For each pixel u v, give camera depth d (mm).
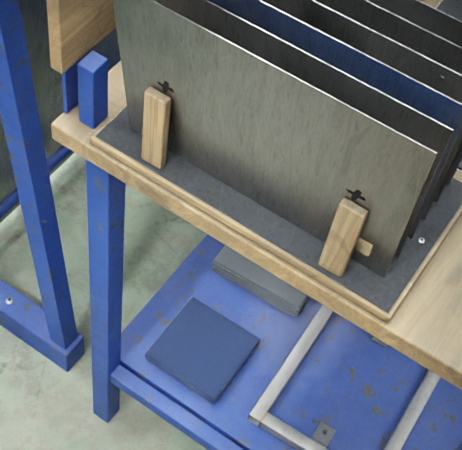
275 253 1043
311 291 1042
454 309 1021
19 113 1338
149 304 1788
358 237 987
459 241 1076
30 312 1925
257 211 1064
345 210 932
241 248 1069
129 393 1700
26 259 2089
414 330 1003
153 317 1772
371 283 1017
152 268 2098
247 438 1643
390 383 1725
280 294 1777
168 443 1860
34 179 1460
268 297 1800
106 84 1099
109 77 1190
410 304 1021
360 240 989
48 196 1523
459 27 896
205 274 1836
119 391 1817
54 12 976
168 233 2157
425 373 1742
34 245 1618
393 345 1017
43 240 1581
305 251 1036
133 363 1713
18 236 2124
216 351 1709
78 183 2224
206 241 1882
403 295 1013
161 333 1753
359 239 989
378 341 1771
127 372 1703
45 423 1867
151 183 1095
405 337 997
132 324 1760
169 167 1092
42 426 1863
